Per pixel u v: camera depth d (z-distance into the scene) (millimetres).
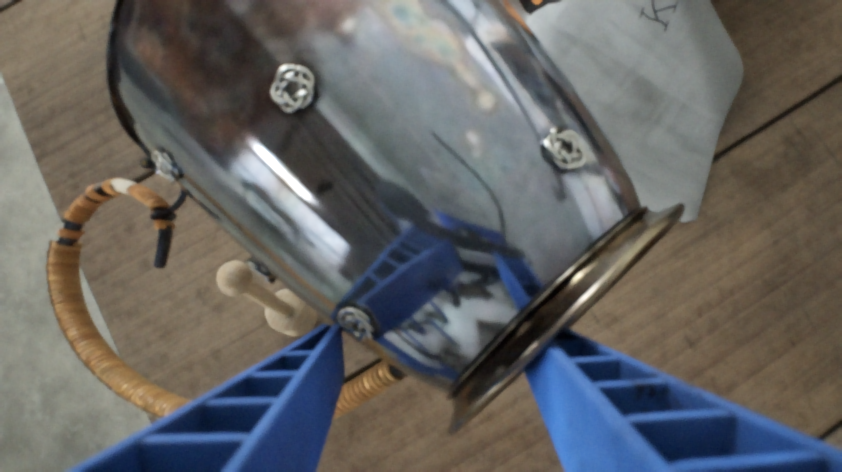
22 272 1192
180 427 74
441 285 107
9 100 1287
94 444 1111
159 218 163
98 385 1138
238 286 208
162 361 308
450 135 106
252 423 79
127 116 137
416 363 119
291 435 79
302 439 86
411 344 115
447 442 299
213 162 119
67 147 338
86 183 332
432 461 296
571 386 86
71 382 1139
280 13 110
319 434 99
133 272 320
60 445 1110
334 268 114
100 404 1129
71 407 1127
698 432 67
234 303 316
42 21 358
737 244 323
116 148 337
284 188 112
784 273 319
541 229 106
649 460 55
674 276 319
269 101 110
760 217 327
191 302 316
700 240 324
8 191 1235
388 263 109
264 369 97
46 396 1132
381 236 108
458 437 299
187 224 326
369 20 109
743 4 360
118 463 63
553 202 107
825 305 315
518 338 106
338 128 107
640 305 315
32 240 1209
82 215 173
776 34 355
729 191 330
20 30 357
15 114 1279
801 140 338
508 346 107
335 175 108
